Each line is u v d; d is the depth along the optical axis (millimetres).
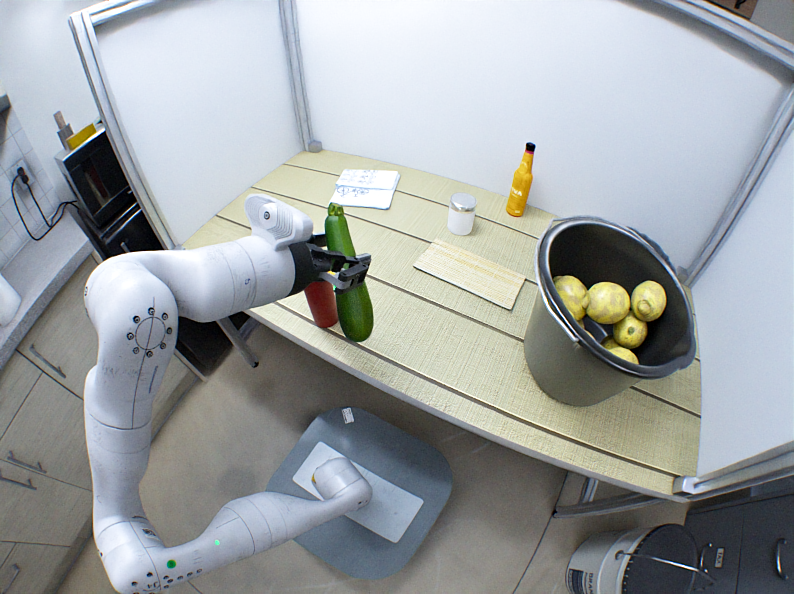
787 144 238
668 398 493
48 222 730
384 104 904
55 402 583
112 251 716
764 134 290
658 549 457
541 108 673
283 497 408
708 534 524
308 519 405
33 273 539
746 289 394
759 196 356
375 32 717
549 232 485
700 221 569
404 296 703
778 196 286
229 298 260
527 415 522
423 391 566
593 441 472
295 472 823
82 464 686
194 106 680
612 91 523
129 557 169
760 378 284
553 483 990
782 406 206
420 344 628
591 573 593
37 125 543
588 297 490
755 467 203
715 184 474
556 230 488
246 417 1218
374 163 1073
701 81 341
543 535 858
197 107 691
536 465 1049
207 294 241
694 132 438
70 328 624
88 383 169
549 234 482
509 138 790
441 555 862
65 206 815
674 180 562
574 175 756
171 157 697
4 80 341
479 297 694
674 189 578
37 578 375
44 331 532
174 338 204
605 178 702
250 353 1297
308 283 359
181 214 812
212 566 251
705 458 361
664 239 690
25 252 626
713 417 395
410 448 868
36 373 511
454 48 664
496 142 821
